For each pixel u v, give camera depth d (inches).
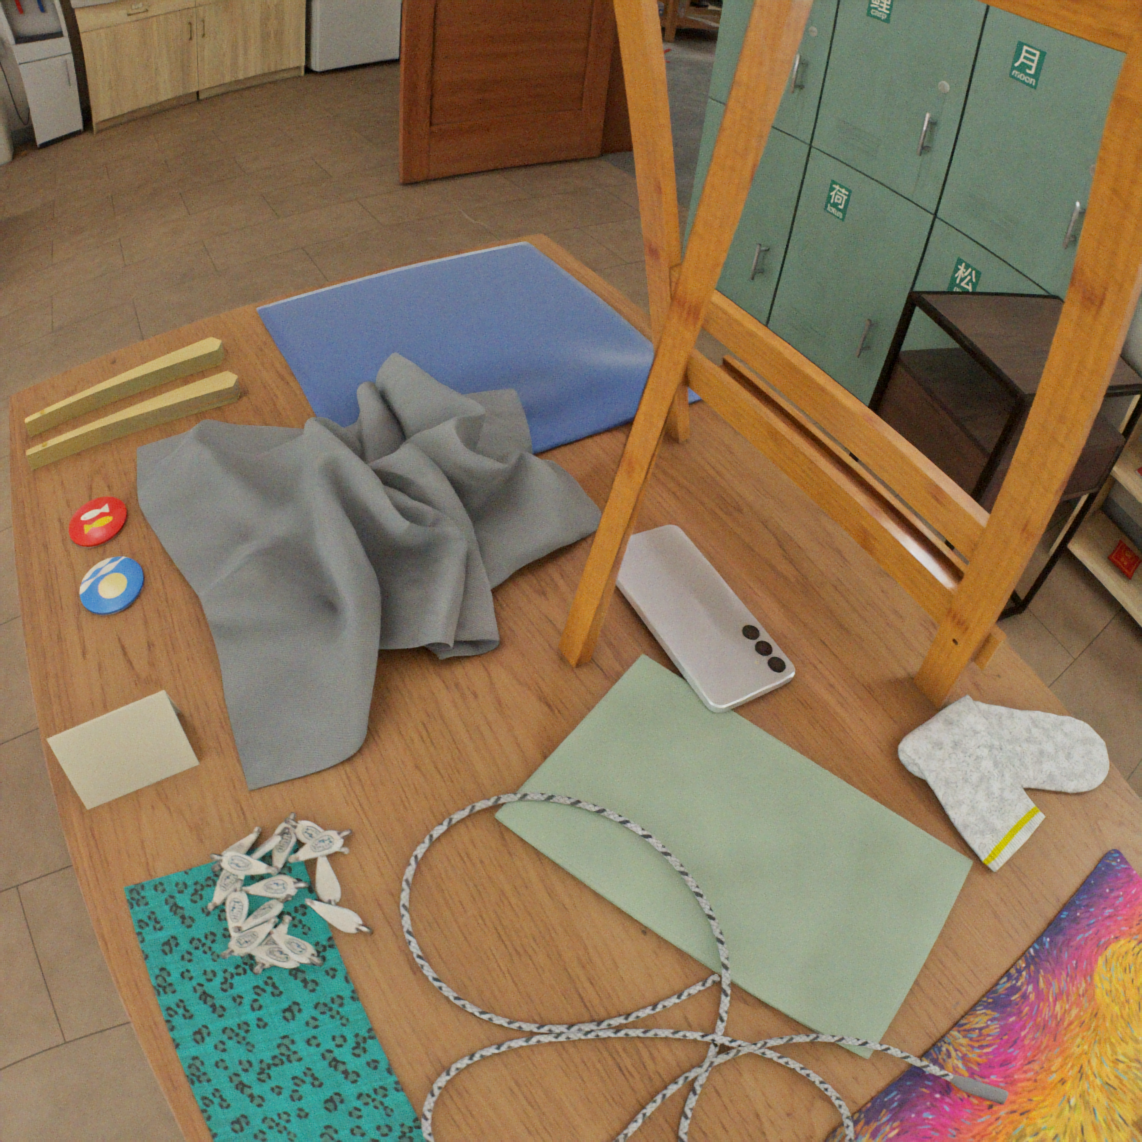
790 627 23.80
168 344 31.22
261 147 126.05
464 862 18.22
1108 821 19.57
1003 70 47.21
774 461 24.61
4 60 129.47
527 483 24.89
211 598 20.81
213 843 17.69
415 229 102.51
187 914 16.27
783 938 17.24
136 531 24.08
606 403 29.51
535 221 106.42
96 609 21.64
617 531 19.17
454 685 21.51
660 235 21.97
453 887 17.77
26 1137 30.80
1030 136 48.50
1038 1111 13.60
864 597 24.86
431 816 18.93
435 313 33.48
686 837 18.91
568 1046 15.42
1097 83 40.95
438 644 21.70
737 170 13.22
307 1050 14.56
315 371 30.13
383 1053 14.80
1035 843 19.17
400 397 25.91
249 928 16.34
